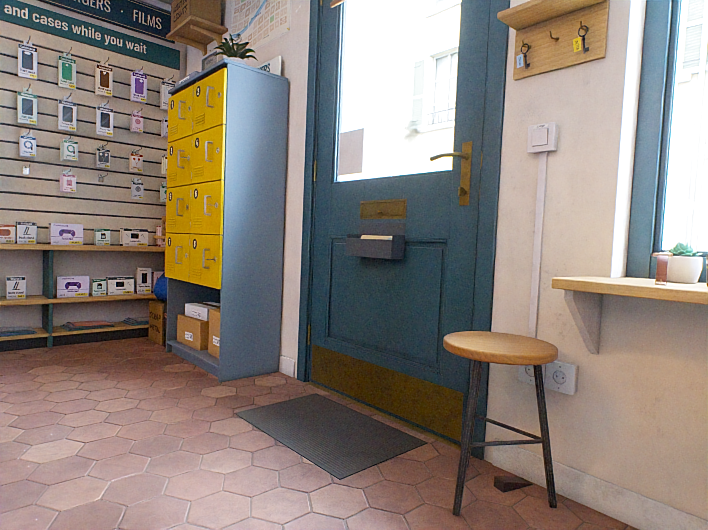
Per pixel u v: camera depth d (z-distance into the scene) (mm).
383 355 1934
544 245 1413
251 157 2305
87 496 1261
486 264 1544
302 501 1276
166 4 3318
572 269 1350
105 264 3184
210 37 2972
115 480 1351
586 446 1323
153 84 3293
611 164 1272
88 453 1502
